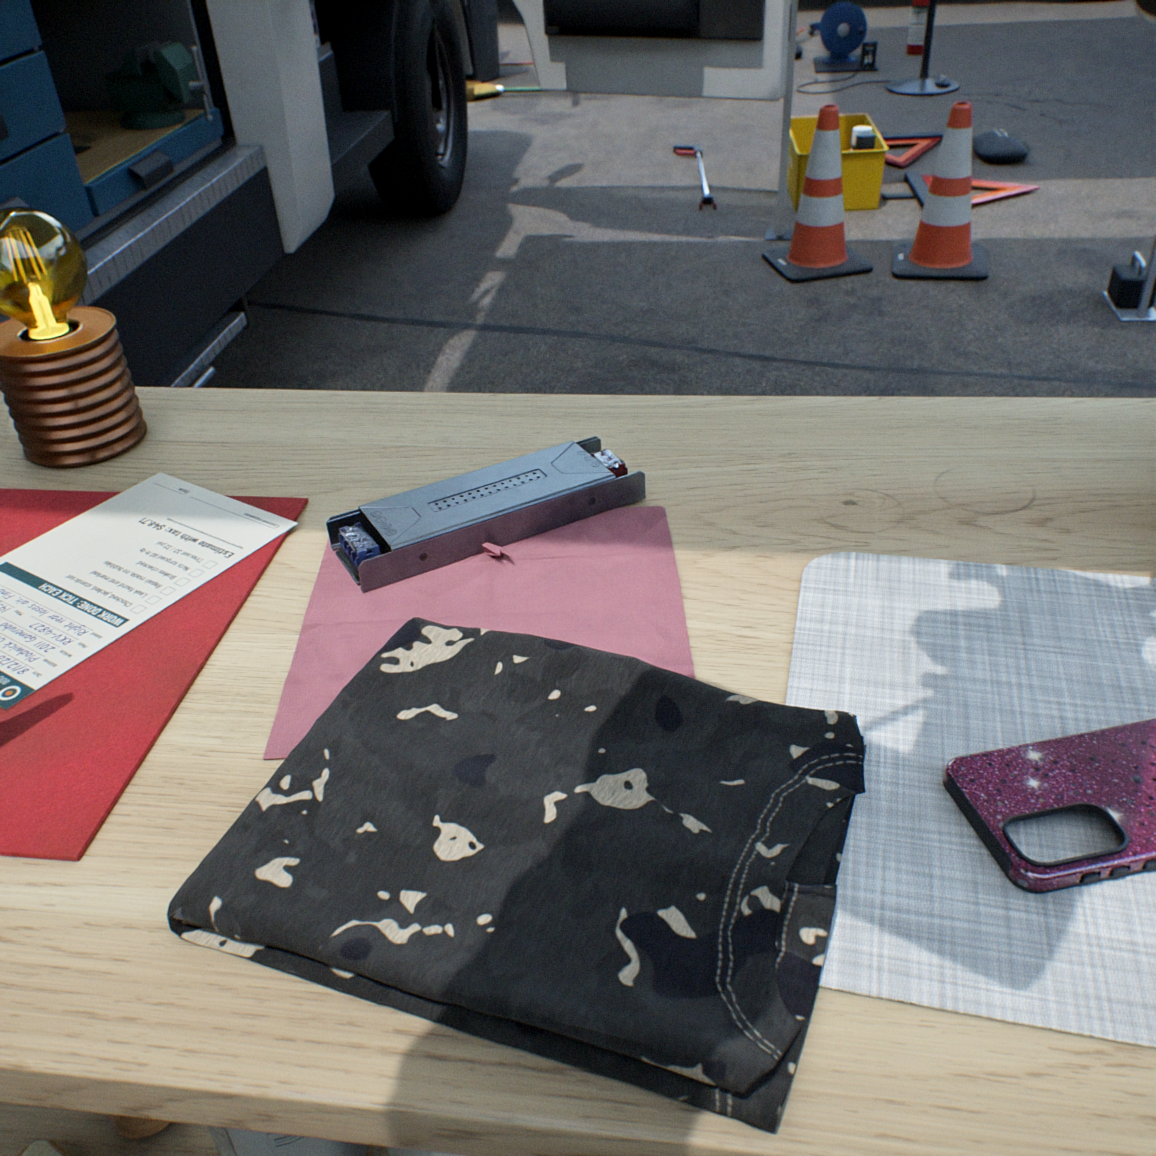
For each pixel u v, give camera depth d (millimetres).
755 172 4351
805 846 497
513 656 594
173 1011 456
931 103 5038
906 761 543
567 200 4211
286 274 3719
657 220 3957
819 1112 406
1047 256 3434
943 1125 400
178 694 614
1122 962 447
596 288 3461
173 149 2366
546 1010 422
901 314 3146
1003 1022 431
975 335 3000
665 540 716
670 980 443
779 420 843
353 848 507
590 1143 411
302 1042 441
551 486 729
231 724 597
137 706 608
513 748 551
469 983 437
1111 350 2873
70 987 469
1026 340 2954
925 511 727
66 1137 1026
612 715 561
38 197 1924
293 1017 450
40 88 1920
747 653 619
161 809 549
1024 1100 406
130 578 709
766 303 3276
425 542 690
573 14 3381
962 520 716
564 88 3622
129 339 2088
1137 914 465
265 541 735
